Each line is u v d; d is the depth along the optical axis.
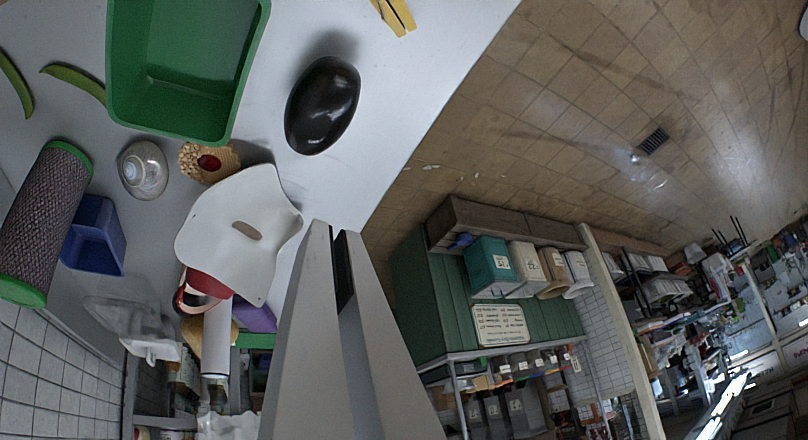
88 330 0.466
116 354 0.612
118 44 0.141
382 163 0.346
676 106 1.455
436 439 0.076
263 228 0.359
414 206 1.899
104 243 0.351
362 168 0.347
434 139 1.482
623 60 1.193
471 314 1.846
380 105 0.282
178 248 0.290
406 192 1.779
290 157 0.314
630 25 1.041
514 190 1.923
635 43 1.116
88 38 0.155
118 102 0.173
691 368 3.226
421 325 1.888
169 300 0.541
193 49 0.196
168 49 0.189
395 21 0.207
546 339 2.024
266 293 0.386
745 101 1.434
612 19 1.020
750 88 1.338
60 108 0.188
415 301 1.984
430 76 0.264
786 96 1.389
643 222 2.668
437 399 3.218
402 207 1.888
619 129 1.578
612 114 1.476
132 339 0.511
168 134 0.202
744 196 2.679
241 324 0.696
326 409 0.067
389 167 0.353
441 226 1.877
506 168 1.737
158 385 1.107
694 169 2.037
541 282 1.875
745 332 6.151
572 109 1.425
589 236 2.373
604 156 1.765
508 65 1.188
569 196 2.078
